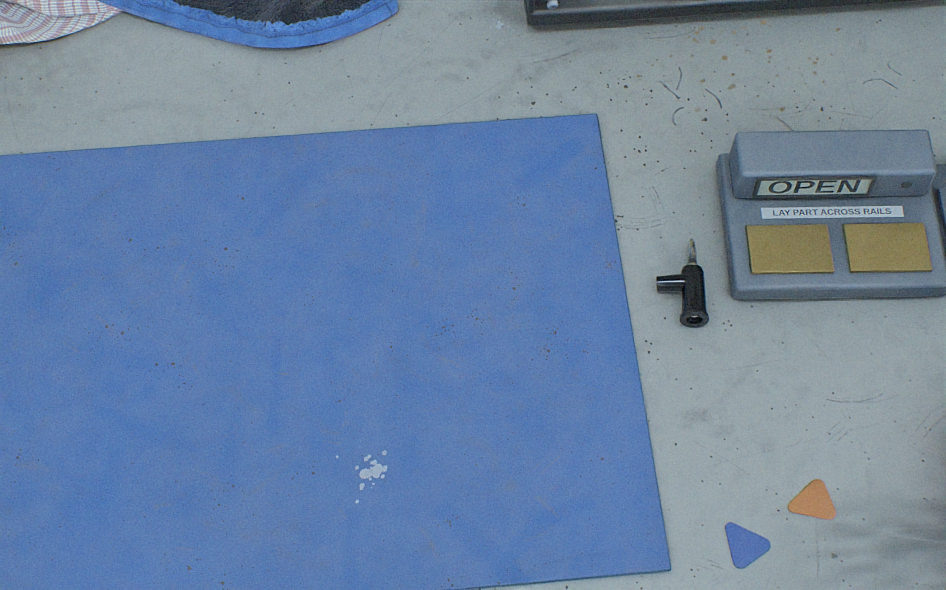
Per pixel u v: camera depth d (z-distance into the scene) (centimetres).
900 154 90.7
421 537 83.2
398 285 90.2
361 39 98.6
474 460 85.3
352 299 89.7
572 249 91.6
